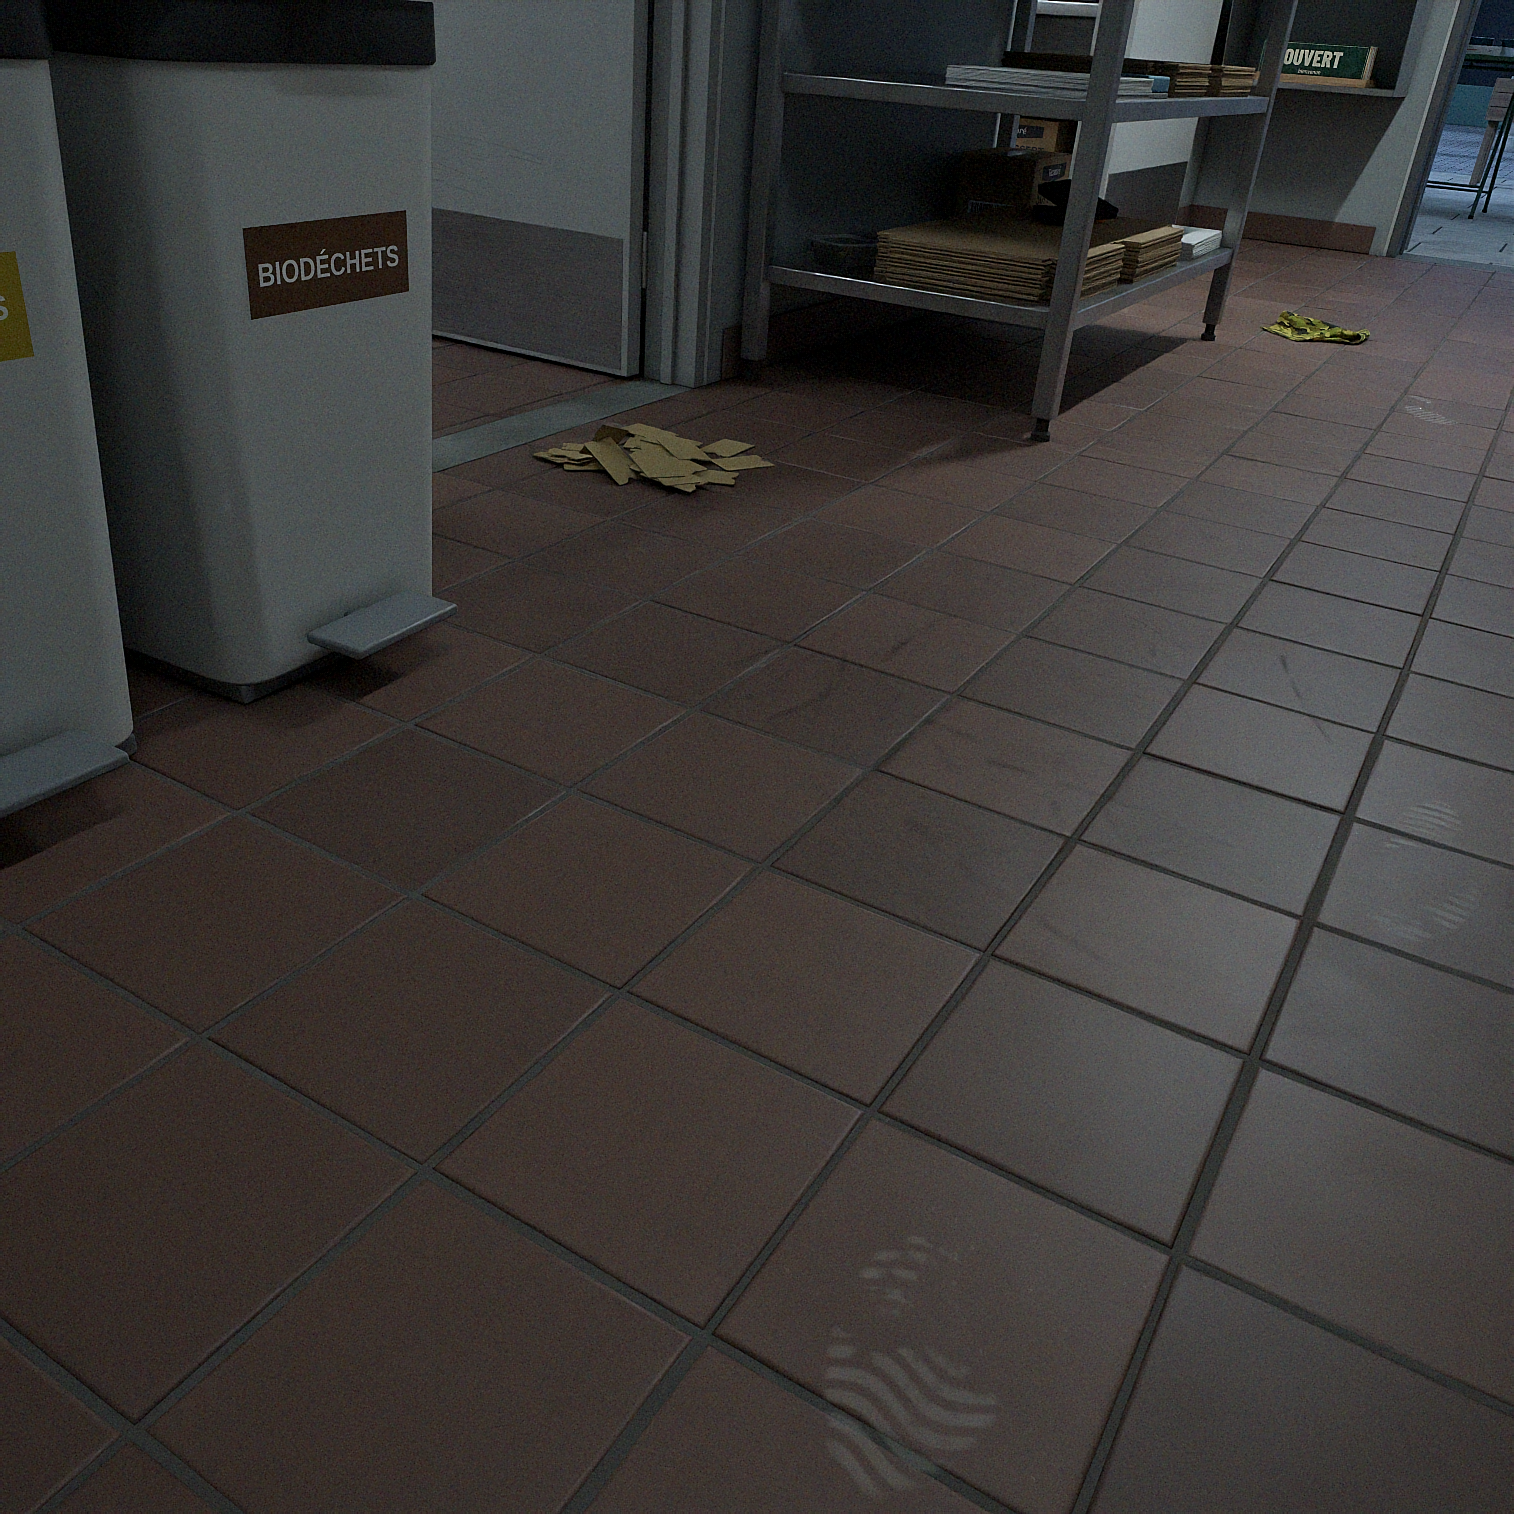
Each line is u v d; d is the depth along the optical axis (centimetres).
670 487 198.4
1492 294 429.1
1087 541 189.0
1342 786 129.5
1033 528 192.6
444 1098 85.1
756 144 239.8
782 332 273.0
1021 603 166.6
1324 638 162.8
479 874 107.2
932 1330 72.1
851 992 97.0
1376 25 470.0
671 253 241.6
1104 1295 74.9
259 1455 63.7
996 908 107.6
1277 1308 74.9
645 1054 89.8
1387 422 264.4
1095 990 99.1
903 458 219.6
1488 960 105.8
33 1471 62.2
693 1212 78.2
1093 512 201.1
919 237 241.6
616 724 131.2
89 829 109.3
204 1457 63.4
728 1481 64.0
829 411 243.6
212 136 104.1
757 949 100.8
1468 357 331.0
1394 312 384.7
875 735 132.8
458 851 110.0
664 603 159.1
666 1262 74.9
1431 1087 92.0
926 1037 93.5
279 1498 61.9
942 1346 71.3
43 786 102.7
